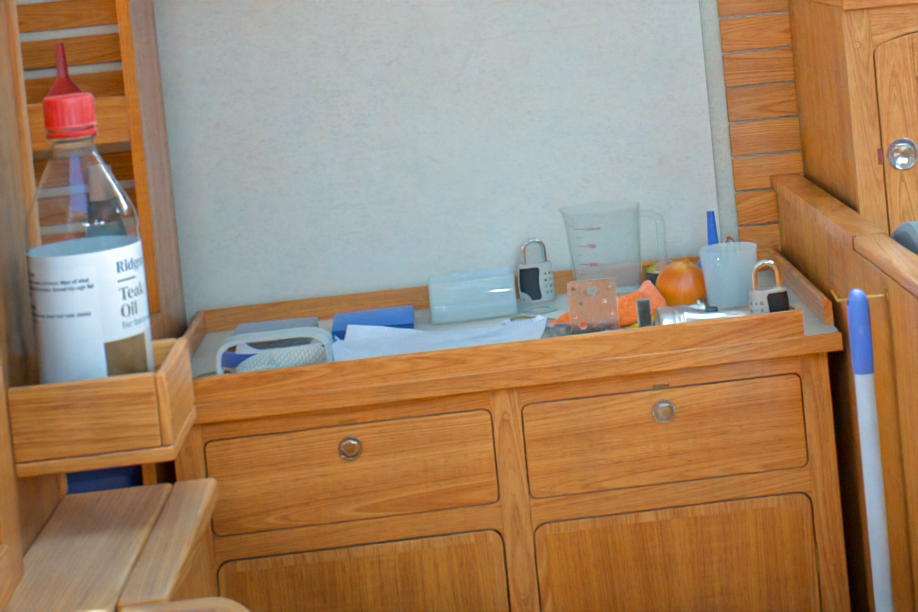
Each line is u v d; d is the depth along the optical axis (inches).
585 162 120.83
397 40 119.52
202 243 118.88
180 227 118.73
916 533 89.72
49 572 48.90
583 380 102.21
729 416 102.97
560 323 108.48
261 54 118.81
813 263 110.95
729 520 103.15
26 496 51.44
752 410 103.07
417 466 101.57
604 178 120.97
